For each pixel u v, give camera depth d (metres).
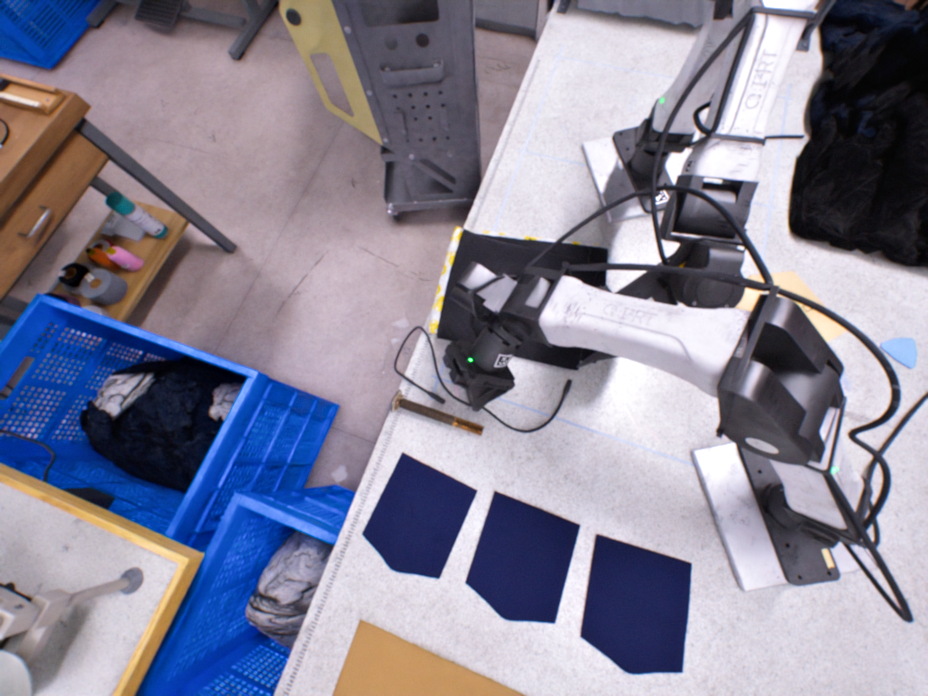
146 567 0.672
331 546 0.990
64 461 1.230
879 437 0.626
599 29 0.941
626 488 0.625
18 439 1.144
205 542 1.007
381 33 1.002
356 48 1.032
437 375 0.667
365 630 0.585
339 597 0.604
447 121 1.225
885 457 0.616
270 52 2.146
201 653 0.908
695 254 0.421
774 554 0.574
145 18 2.174
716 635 0.559
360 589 0.605
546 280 0.447
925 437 0.622
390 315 1.617
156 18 2.164
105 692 0.621
